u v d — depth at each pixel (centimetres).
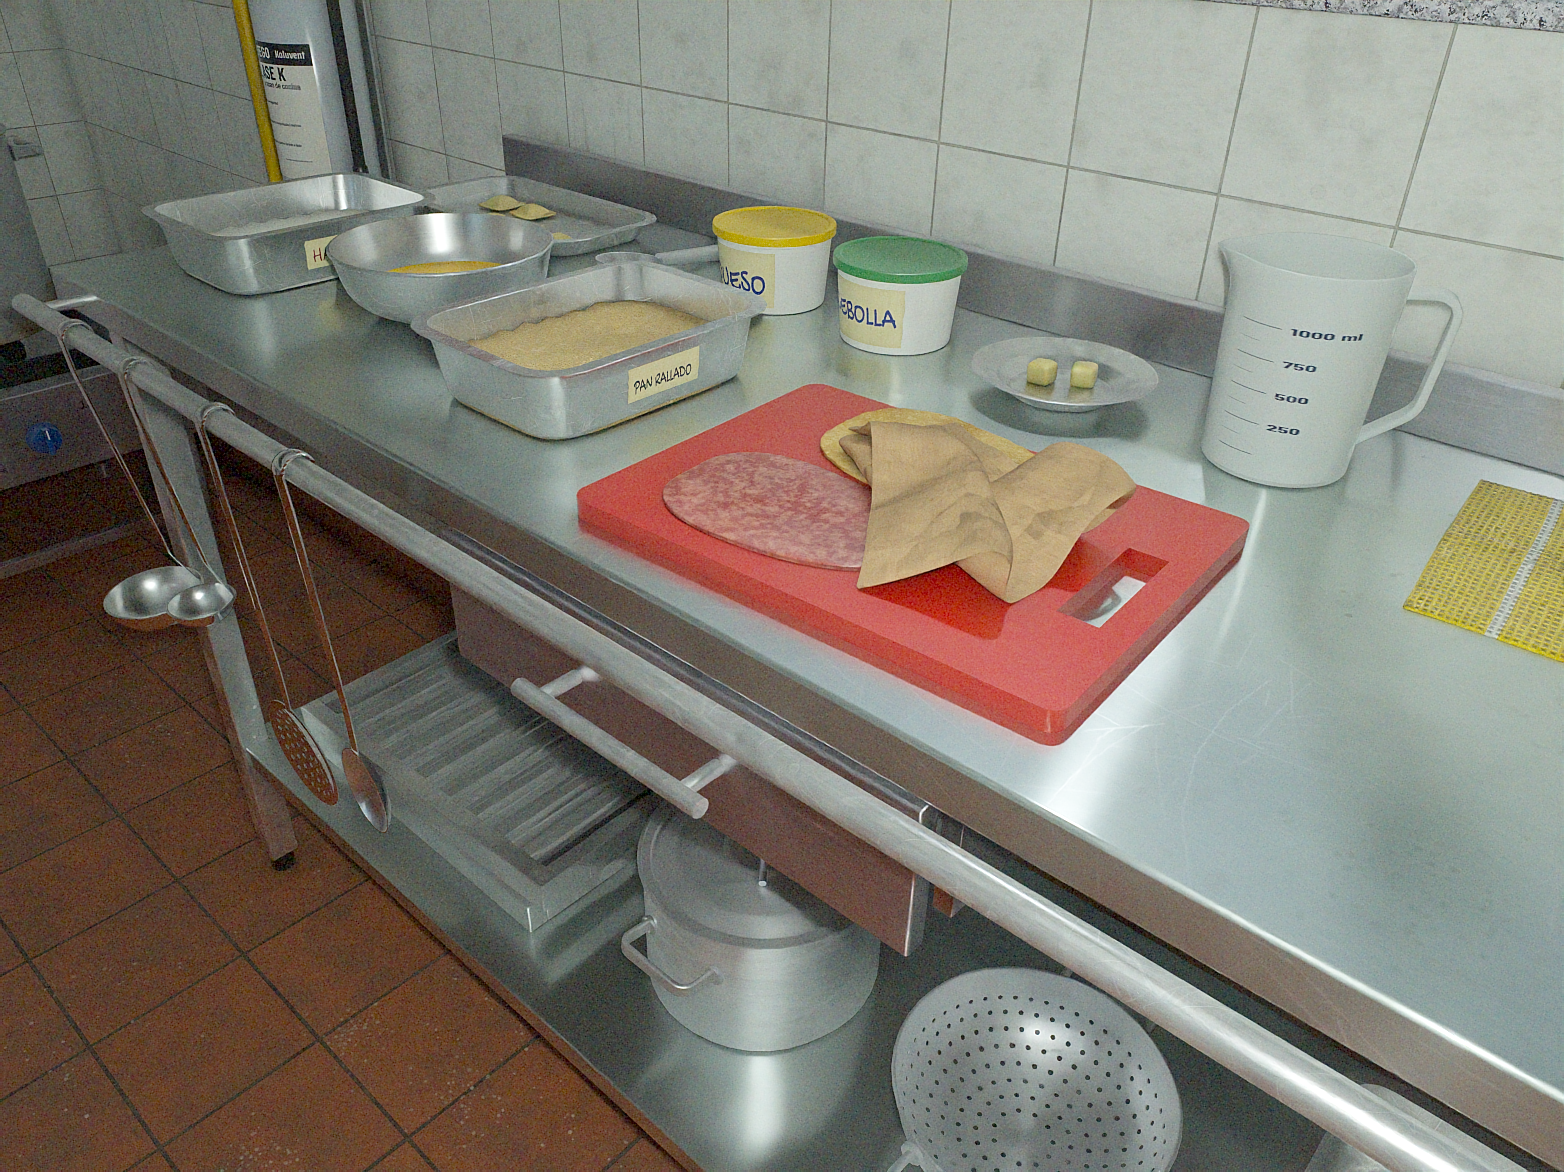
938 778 61.4
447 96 172.2
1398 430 97.3
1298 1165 96.3
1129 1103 113.6
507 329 103.2
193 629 227.1
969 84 114.8
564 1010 125.5
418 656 166.3
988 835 60.5
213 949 161.5
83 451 218.1
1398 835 56.4
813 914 116.7
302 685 212.6
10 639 223.0
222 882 171.9
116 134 257.7
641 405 95.7
